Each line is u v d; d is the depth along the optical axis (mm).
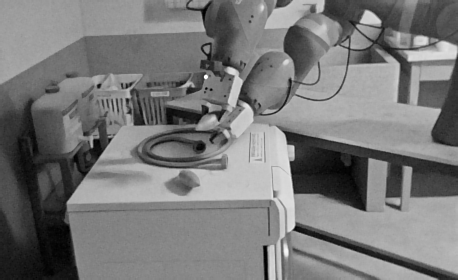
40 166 2550
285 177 1496
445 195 3117
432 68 2667
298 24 1636
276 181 1440
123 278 1452
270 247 1397
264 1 1543
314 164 3449
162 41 3213
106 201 1375
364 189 2997
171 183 1455
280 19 3127
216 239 1393
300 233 2799
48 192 2635
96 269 1448
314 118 2000
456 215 2900
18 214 2317
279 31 3153
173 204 1363
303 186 3313
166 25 3177
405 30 1672
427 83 3217
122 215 1383
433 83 3215
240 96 1545
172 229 1390
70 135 2391
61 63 2849
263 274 1424
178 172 1521
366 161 2913
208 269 1427
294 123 1959
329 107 2115
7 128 2238
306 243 2707
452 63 2652
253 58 2193
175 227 1387
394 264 2325
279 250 1587
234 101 1425
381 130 1845
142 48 3236
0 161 2173
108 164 1603
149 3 3137
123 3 3145
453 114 1684
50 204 2523
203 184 1438
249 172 1496
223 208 1361
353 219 2908
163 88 2933
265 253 1400
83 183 1486
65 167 2353
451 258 2534
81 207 1381
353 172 3350
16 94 2327
